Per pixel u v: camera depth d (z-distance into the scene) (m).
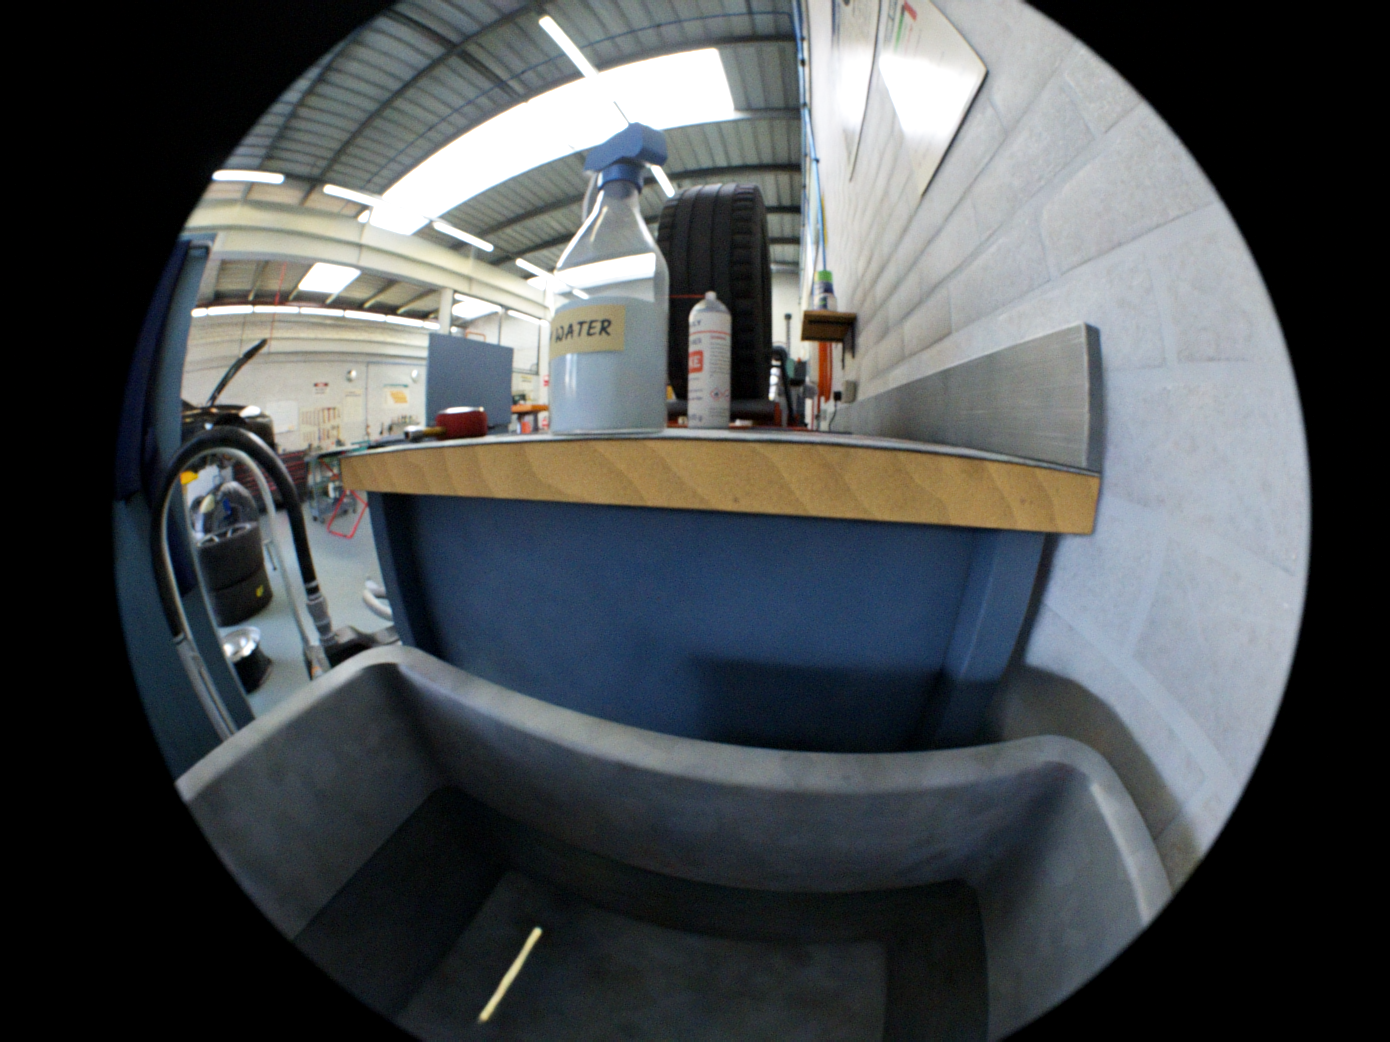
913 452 0.163
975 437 0.285
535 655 0.310
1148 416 0.103
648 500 0.196
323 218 1.491
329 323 4.348
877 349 0.840
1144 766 0.061
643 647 0.280
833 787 0.111
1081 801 0.066
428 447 0.222
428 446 0.221
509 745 0.141
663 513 0.251
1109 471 0.147
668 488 0.192
